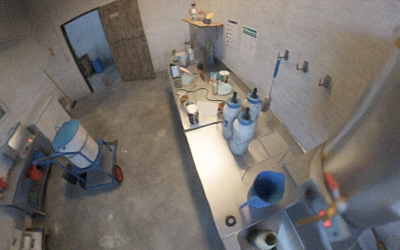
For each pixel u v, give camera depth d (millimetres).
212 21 1325
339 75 381
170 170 1696
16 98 1132
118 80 3493
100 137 2106
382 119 118
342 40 306
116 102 2755
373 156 135
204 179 723
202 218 1309
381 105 120
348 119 231
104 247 1023
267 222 753
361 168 161
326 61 418
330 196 239
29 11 931
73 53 2271
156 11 2393
